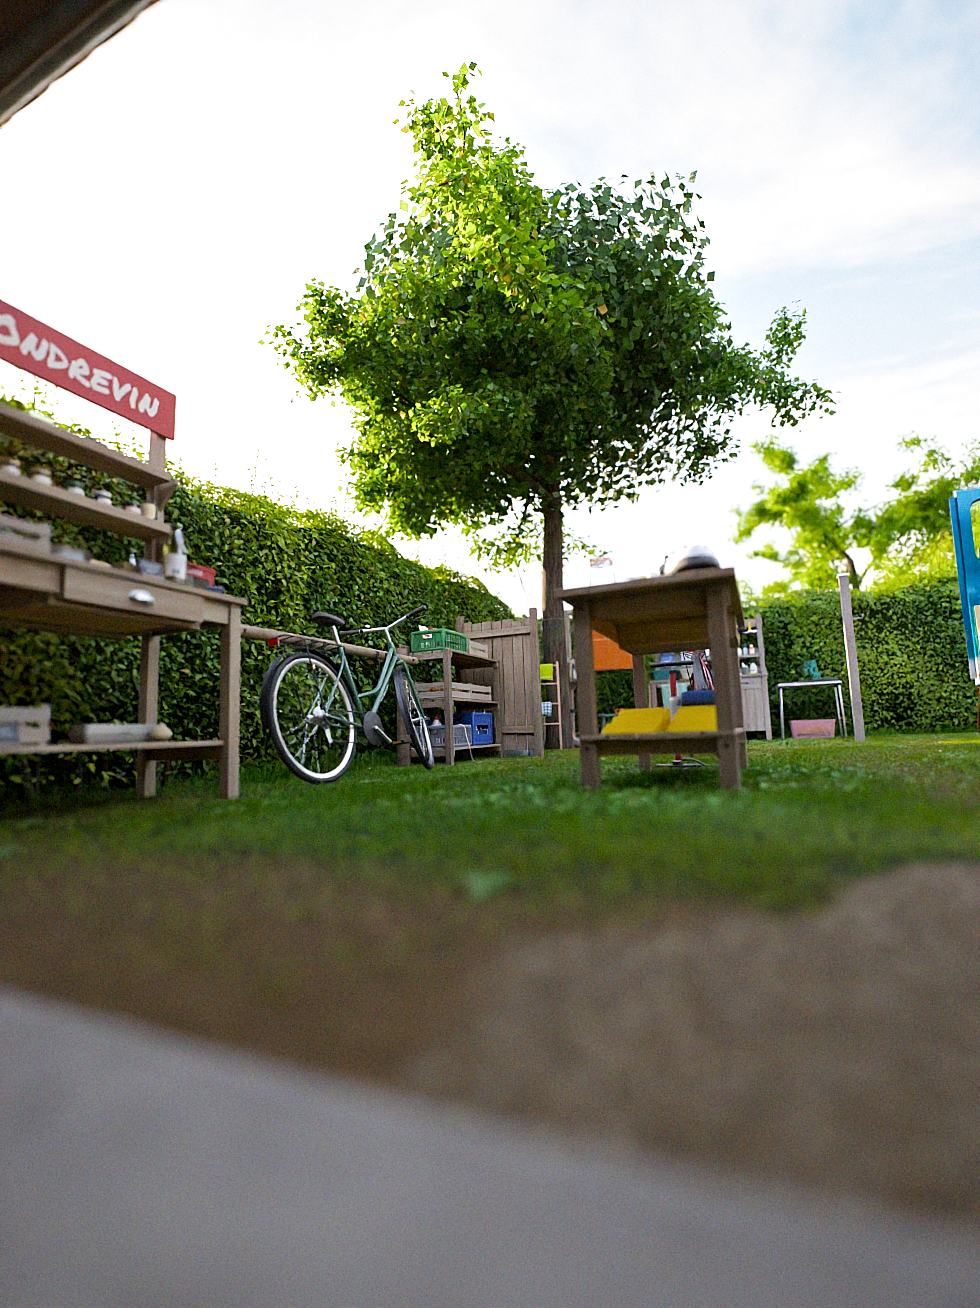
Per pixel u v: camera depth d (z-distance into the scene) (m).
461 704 5.253
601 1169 0.315
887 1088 0.378
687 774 2.724
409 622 5.430
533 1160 0.318
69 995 0.571
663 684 8.161
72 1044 0.452
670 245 6.363
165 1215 0.284
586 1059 0.435
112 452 2.523
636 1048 0.446
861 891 0.832
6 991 0.582
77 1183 0.305
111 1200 0.294
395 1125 0.367
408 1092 0.402
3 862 1.237
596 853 1.104
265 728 2.757
